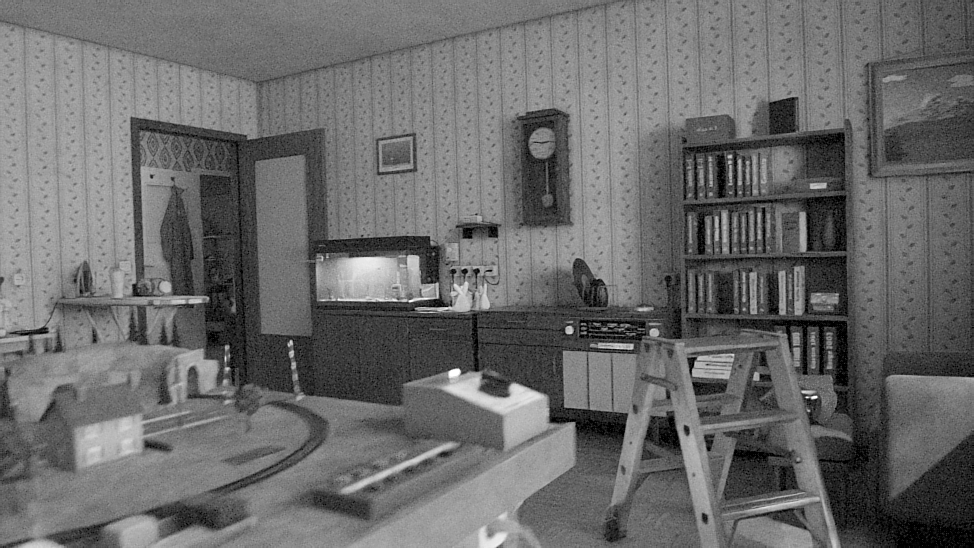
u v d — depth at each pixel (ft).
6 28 12.649
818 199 11.038
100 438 2.830
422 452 2.706
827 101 11.078
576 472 10.824
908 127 10.462
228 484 2.542
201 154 23.463
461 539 2.476
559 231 13.670
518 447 2.996
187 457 2.956
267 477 2.645
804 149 11.294
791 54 11.327
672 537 8.210
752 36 11.634
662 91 12.485
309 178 16.148
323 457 2.919
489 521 2.647
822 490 6.782
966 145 10.068
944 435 7.055
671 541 8.096
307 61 16.175
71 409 2.772
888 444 7.352
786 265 11.519
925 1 10.283
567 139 13.453
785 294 10.827
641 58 12.659
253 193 17.058
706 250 11.432
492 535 2.869
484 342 13.070
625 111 12.864
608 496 9.699
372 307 14.639
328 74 16.672
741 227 11.102
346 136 16.448
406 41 14.930
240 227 17.561
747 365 7.792
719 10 11.896
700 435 6.631
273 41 14.589
